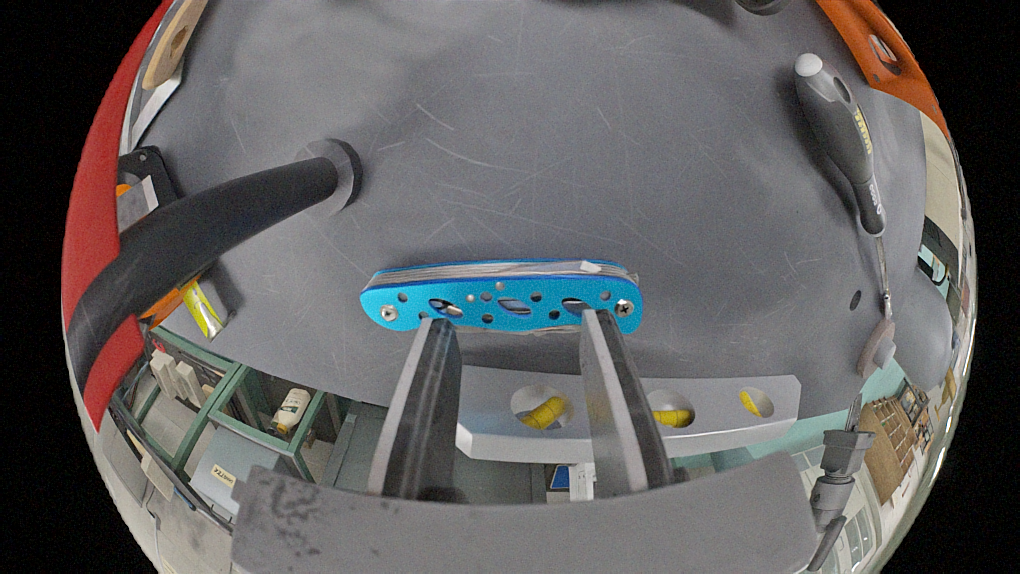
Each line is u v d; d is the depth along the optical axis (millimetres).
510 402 128
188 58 62
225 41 67
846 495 213
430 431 65
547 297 110
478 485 1039
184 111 78
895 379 1830
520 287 108
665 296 132
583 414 127
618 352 80
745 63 86
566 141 104
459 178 109
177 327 135
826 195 109
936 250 176
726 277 128
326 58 84
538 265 110
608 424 67
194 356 940
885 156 91
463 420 116
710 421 126
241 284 123
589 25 84
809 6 59
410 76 91
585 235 119
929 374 143
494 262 119
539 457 119
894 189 100
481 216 115
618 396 67
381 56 87
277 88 86
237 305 128
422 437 62
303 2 69
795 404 136
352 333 136
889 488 839
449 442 80
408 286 107
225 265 118
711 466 1721
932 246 193
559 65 92
